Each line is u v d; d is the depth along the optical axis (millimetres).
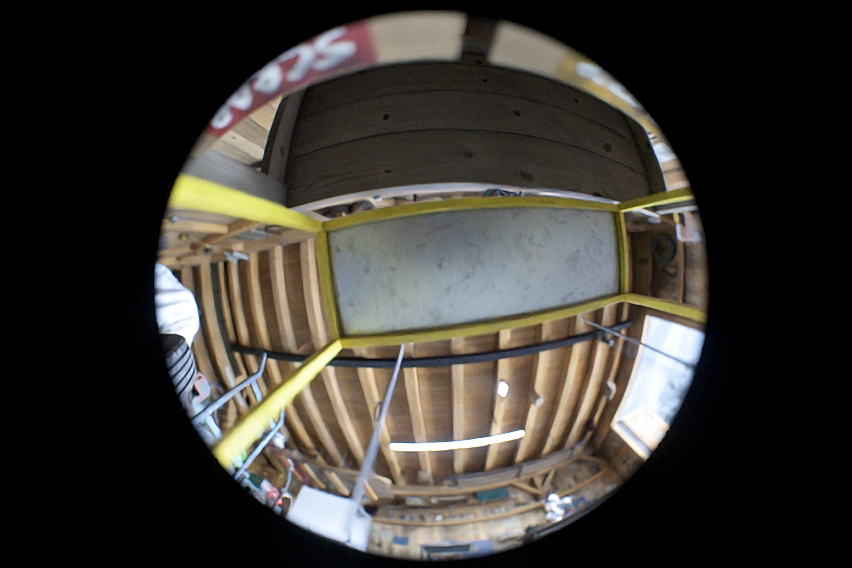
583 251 426
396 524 2399
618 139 358
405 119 369
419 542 1812
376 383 3564
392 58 95
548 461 3324
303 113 355
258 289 3259
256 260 3208
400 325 444
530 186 396
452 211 416
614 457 2543
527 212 416
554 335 3476
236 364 3325
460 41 278
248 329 3450
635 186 380
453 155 383
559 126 365
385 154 381
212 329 2648
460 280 433
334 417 3699
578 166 381
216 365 2922
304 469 2530
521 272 432
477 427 3726
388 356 3492
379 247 424
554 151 377
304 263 3048
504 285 435
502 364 3273
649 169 346
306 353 3498
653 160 306
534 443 3868
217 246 2179
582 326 3214
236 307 3142
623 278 419
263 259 3263
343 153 378
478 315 442
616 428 3017
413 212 394
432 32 65
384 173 387
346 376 3550
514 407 3669
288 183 384
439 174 389
